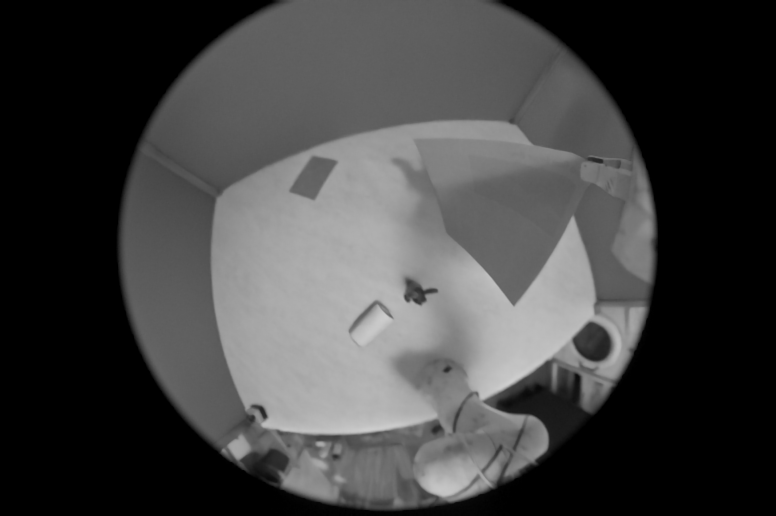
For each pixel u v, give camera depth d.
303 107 0.465
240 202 0.622
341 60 0.336
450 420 0.224
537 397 0.728
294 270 0.541
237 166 0.571
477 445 0.123
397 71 0.418
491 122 0.717
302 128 0.555
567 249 0.531
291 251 0.558
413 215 0.579
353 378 0.449
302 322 0.497
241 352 0.459
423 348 0.472
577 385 0.686
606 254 0.399
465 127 0.697
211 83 0.202
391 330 0.489
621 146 0.200
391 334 0.486
